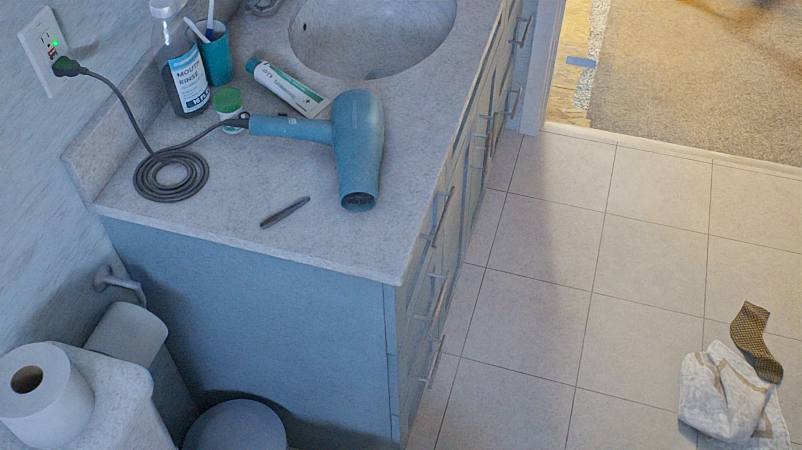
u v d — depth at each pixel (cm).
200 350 153.4
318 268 115.8
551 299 207.7
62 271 118.1
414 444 181.6
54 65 104.3
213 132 128.2
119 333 123.0
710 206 228.2
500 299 207.9
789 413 185.1
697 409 181.6
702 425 179.5
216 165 123.2
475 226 224.7
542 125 251.4
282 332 136.1
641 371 193.1
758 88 262.3
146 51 126.7
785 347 196.9
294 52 151.3
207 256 123.2
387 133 127.3
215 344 148.9
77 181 114.5
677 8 293.2
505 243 220.4
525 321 203.3
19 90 100.5
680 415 182.5
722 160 240.4
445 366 194.9
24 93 101.5
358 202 116.4
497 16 148.3
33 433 98.3
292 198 118.3
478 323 203.1
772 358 192.0
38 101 104.5
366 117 117.8
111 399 106.7
